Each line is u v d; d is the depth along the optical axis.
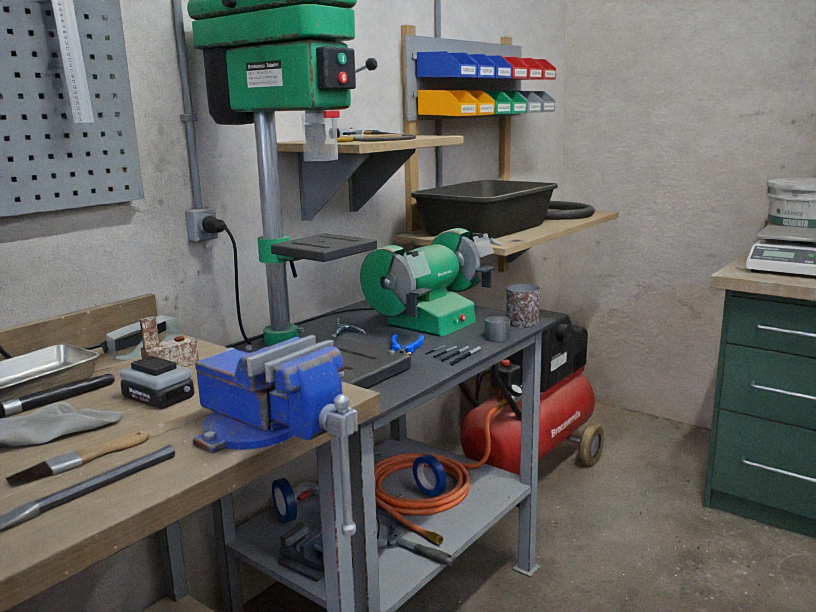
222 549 1.833
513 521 2.418
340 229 2.128
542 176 3.080
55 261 1.468
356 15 2.046
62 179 1.408
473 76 2.202
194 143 1.660
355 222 2.176
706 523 2.379
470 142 2.603
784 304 2.153
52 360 1.388
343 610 1.342
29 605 1.536
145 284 1.640
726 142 2.759
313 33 1.353
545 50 2.935
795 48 2.544
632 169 3.014
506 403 2.346
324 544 1.319
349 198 2.136
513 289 1.954
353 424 0.974
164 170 1.635
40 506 0.878
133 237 1.599
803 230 2.315
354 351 1.641
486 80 2.563
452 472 2.127
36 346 1.424
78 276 1.512
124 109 1.488
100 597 1.671
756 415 2.281
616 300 3.196
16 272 1.410
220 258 1.797
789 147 2.628
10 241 1.393
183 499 0.934
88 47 1.409
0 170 1.316
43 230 1.440
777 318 2.174
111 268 1.568
